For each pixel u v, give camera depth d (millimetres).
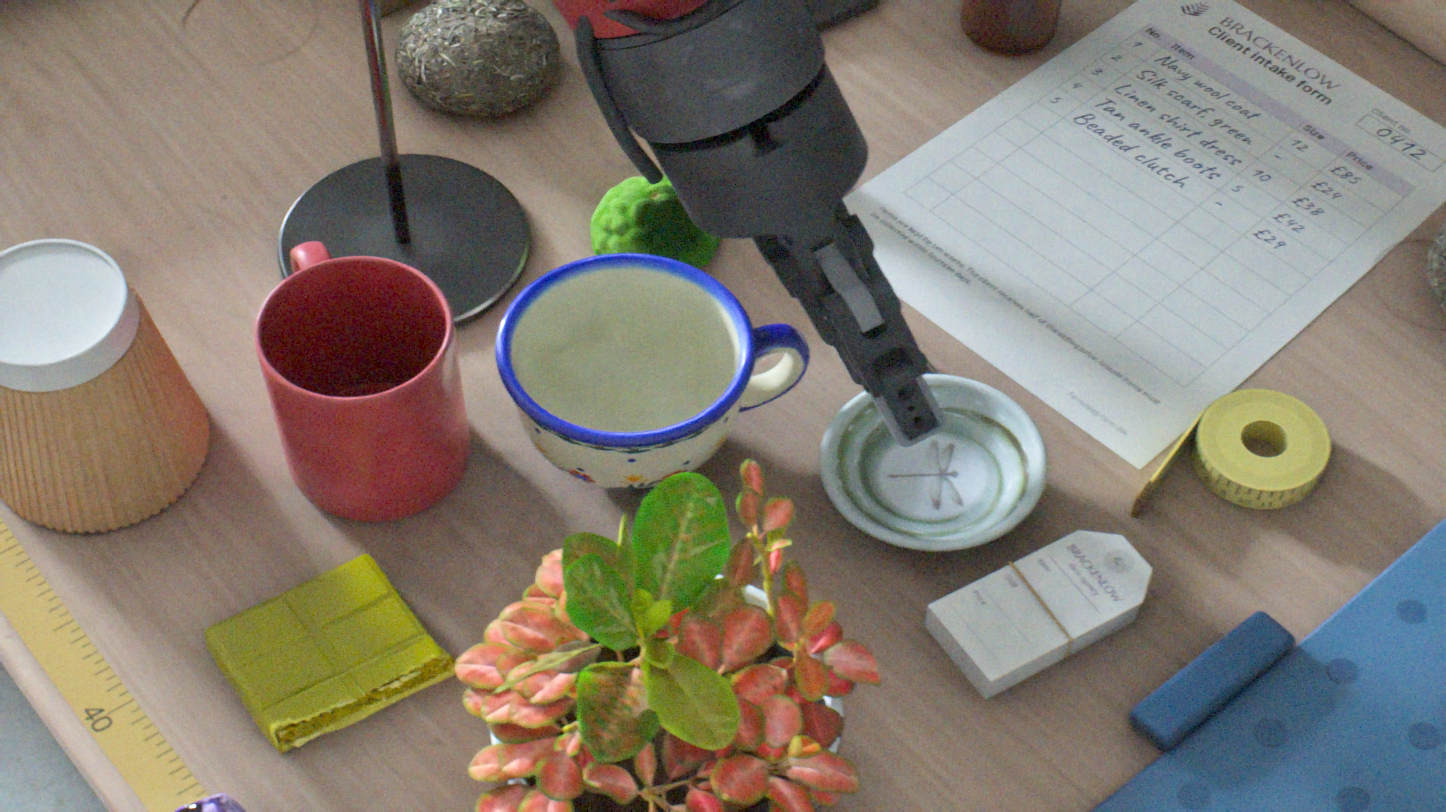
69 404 812
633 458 845
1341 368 968
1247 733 813
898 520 883
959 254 1012
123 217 1000
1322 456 909
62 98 1059
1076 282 1002
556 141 1056
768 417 933
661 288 910
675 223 987
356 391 926
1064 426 937
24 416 813
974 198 1040
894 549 883
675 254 985
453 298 967
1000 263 1009
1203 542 891
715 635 677
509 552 871
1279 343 978
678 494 689
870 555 880
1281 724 816
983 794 794
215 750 787
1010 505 884
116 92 1065
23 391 804
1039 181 1051
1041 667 836
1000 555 882
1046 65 1116
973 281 999
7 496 862
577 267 897
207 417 910
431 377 828
